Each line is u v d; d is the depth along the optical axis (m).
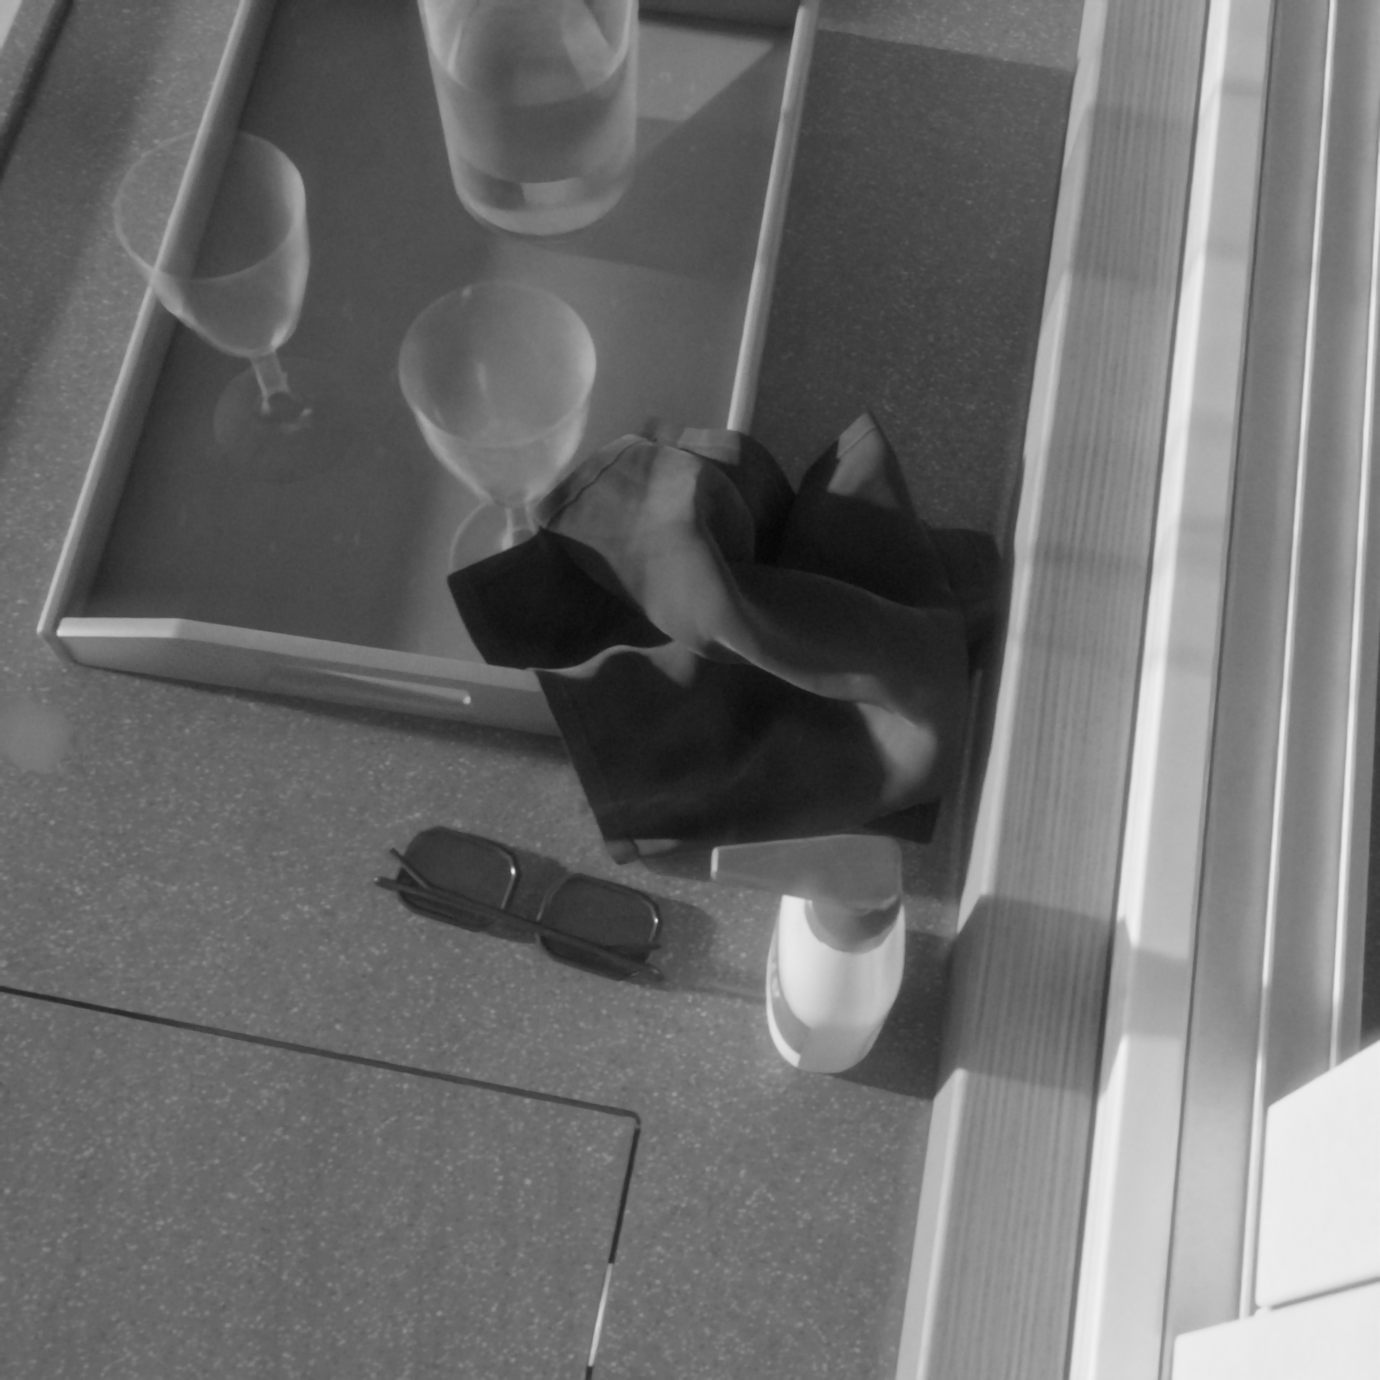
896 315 0.924
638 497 0.840
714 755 0.803
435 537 0.864
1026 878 0.736
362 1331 0.733
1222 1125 0.676
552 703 0.784
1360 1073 0.578
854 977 0.677
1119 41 0.904
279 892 0.804
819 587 0.817
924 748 0.790
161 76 0.980
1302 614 0.758
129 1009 0.783
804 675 0.792
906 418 0.900
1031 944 0.725
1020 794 0.750
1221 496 0.770
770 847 0.627
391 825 0.816
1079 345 0.835
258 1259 0.744
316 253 0.926
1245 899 0.710
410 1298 0.738
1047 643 0.776
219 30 0.993
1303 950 0.702
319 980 0.789
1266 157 0.842
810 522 0.850
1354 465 0.786
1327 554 0.769
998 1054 0.708
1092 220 0.862
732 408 0.867
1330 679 0.747
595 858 0.811
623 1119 0.767
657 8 0.989
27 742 0.830
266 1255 0.744
